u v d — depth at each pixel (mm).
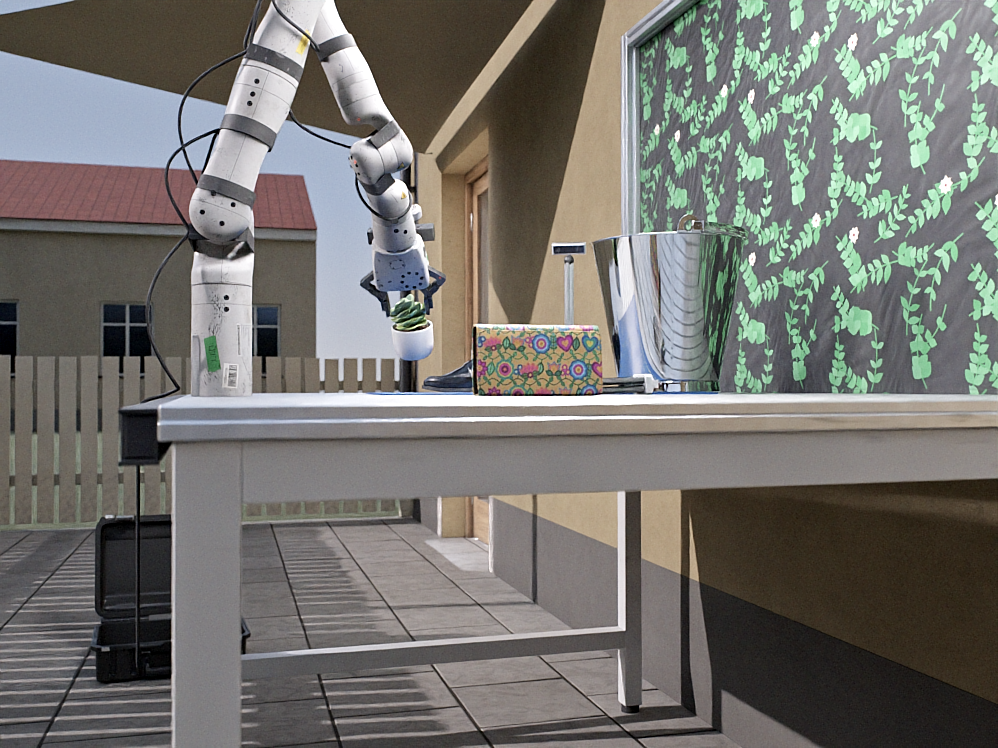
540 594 3997
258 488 751
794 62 2018
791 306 2027
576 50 3593
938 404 918
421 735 2521
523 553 4228
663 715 2671
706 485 857
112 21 3915
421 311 1898
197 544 738
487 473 802
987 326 1519
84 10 3818
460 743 2464
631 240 1814
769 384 2106
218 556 743
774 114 2089
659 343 1823
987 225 1520
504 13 3995
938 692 1758
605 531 3313
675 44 2529
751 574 2389
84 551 5397
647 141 2688
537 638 2613
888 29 1740
